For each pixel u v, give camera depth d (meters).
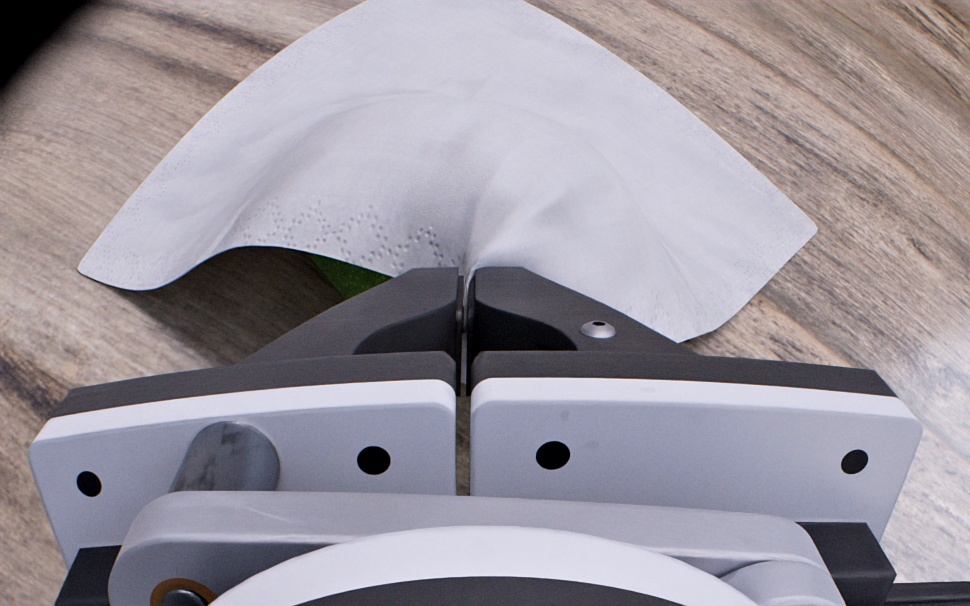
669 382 0.065
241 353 0.174
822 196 0.262
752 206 0.245
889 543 0.243
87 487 0.054
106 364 0.158
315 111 0.174
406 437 0.060
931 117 0.310
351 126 0.136
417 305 0.101
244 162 0.165
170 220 0.163
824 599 0.051
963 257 0.291
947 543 0.254
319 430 0.057
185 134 0.171
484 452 0.063
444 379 0.062
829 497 0.073
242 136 0.173
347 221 0.131
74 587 0.055
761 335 0.237
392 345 0.097
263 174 0.147
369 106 0.142
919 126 0.303
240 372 0.060
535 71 0.221
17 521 0.144
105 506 0.056
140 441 0.053
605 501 0.069
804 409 0.065
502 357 0.065
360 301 0.102
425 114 0.135
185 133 0.171
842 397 0.069
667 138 0.237
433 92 0.197
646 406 0.062
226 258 0.174
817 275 0.252
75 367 0.154
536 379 0.063
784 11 0.285
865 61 0.300
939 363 0.269
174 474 0.056
